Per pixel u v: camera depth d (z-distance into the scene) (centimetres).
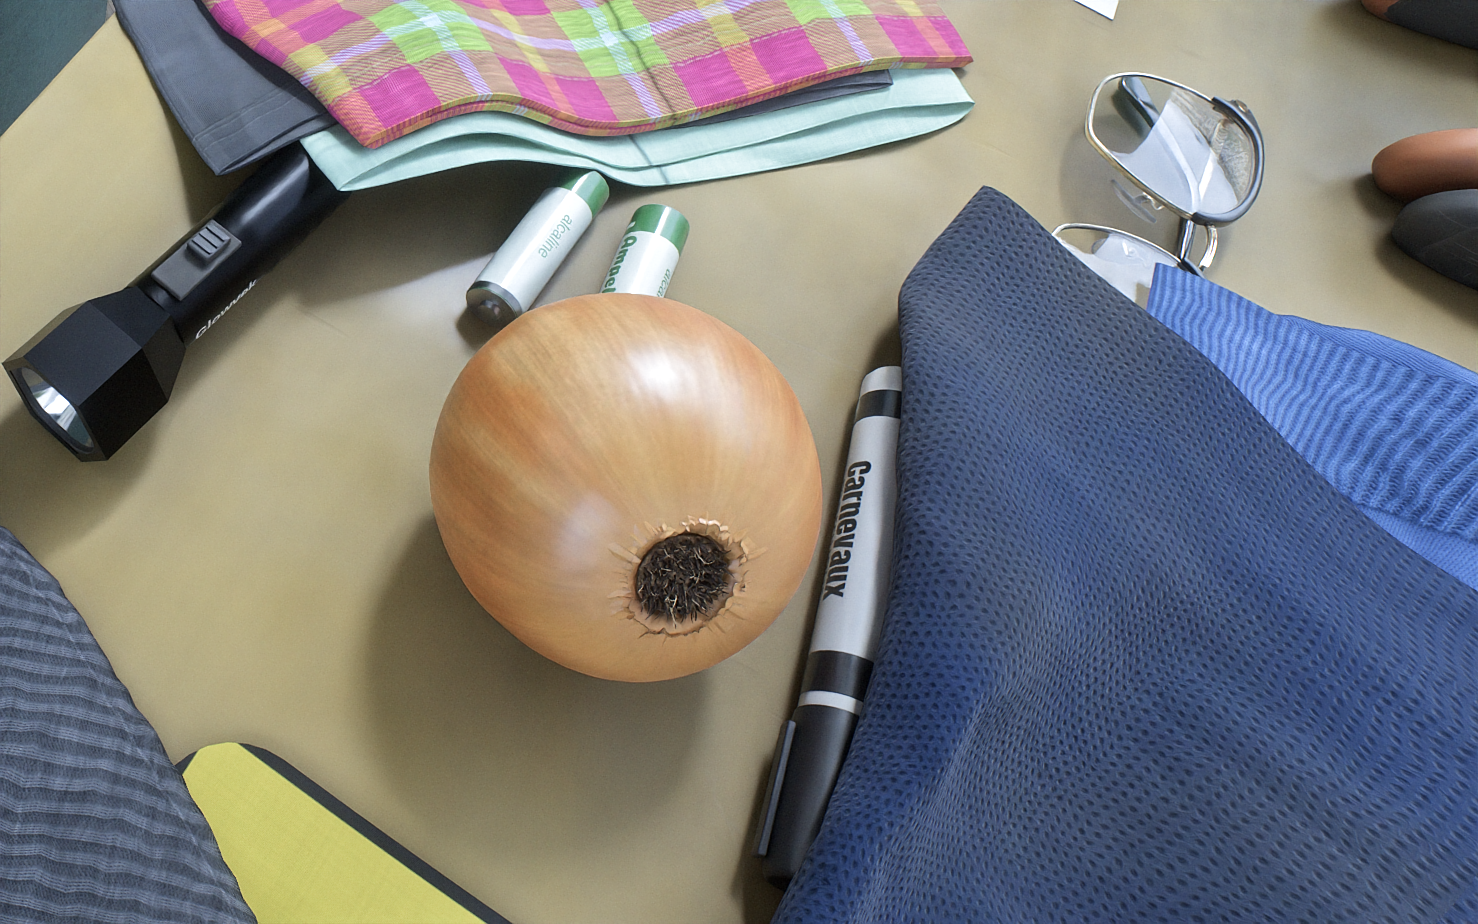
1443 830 24.6
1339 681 25.9
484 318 31.8
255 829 25.2
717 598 23.0
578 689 27.1
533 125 32.8
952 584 24.9
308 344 31.5
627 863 25.3
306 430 30.2
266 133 32.3
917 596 25.2
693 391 22.7
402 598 28.1
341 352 31.4
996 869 24.7
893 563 26.4
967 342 29.0
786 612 28.1
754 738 26.6
